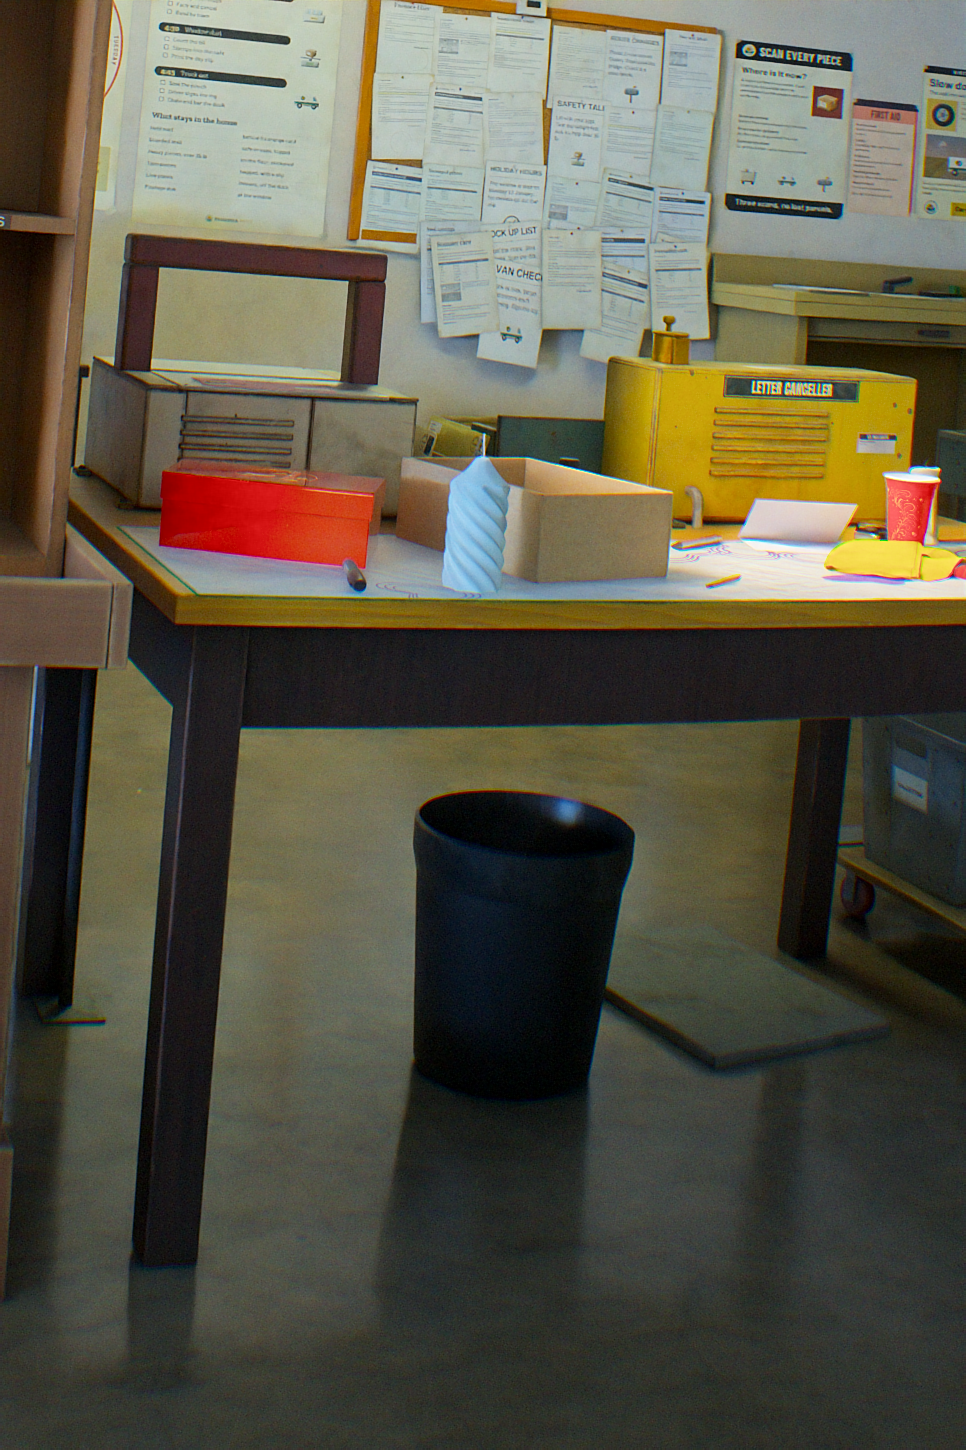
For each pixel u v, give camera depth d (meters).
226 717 2.187
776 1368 1.974
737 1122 2.624
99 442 2.929
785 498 3.023
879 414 3.084
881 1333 2.052
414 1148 2.490
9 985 2.045
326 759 4.382
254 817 3.907
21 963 2.898
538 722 2.317
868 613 2.423
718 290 6.859
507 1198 2.363
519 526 2.419
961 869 3.230
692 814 4.149
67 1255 2.126
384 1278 2.139
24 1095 2.544
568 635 2.335
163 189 6.329
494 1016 2.662
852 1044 2.922
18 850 2.058
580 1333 2.038
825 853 3.327
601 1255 2.224
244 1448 1.770
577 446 3.091
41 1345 1.926
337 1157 2.447
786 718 2.424
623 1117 2.626
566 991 2.675
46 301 2.472
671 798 4.263
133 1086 2.609
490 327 6.600
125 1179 2.332
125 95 6.308
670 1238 2.275
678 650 2.380
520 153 6.707
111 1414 1.809
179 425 2.698
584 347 6.695
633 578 2.460
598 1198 2.376
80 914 3.266
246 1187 2.342
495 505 2.304
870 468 3.075
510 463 2.734
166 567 2.290
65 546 2.326
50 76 2.609
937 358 7.175
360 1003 2.985
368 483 2.475
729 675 2.401
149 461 2.682
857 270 7.083
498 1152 2.494
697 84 6.928
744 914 3.520
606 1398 1.904
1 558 2.297
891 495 2.813
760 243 7.006
